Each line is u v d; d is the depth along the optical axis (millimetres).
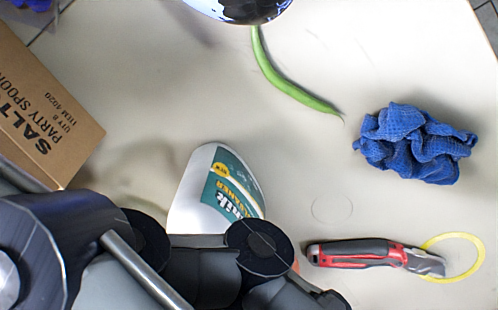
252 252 81
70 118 407
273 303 78
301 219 475
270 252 82
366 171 435
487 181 427
